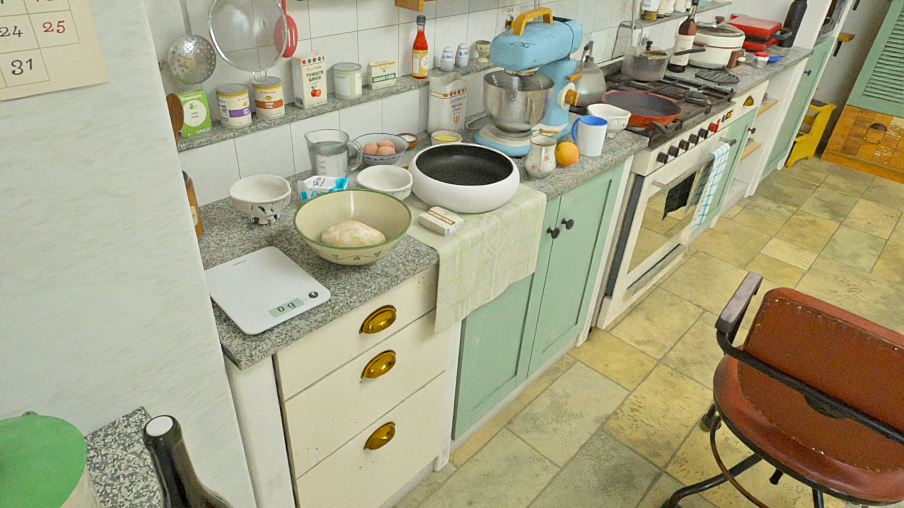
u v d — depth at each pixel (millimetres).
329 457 1278
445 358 1486
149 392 839
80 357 737
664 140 1916
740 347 1611
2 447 581
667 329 2427
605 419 2000
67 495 554
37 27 557
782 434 1400
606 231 1962
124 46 624
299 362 1068
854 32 4050
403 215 1179
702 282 2733
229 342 946
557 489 1758
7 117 573
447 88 1633
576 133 1823
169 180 726
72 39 583
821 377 1242
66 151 625
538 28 1554
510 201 1410
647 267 2349
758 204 3455
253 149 1349
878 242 3148
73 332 716
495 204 1336
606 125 1632
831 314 1163
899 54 3567
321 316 1019
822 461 1341
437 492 1728
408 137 1644
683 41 2412
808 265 2911
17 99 573
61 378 730
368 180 1346
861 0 3958
